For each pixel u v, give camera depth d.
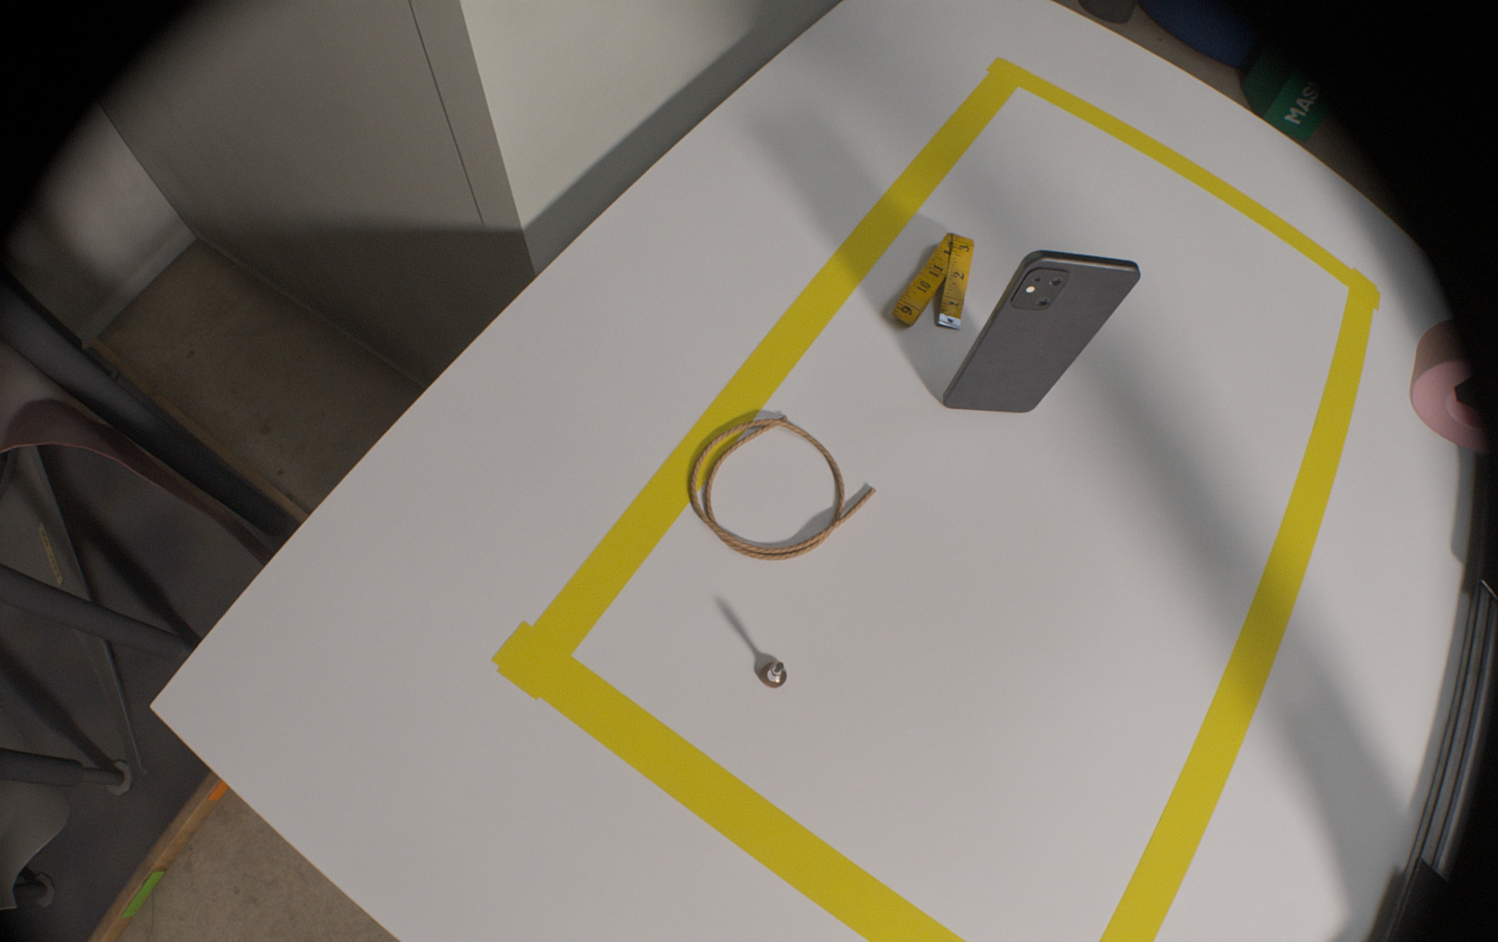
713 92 0.755
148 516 1.188
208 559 1.166
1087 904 0.431
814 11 0.819
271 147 0.805
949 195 0.609
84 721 1.072
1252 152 0.657
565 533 0.500
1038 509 0.515
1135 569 0.502
